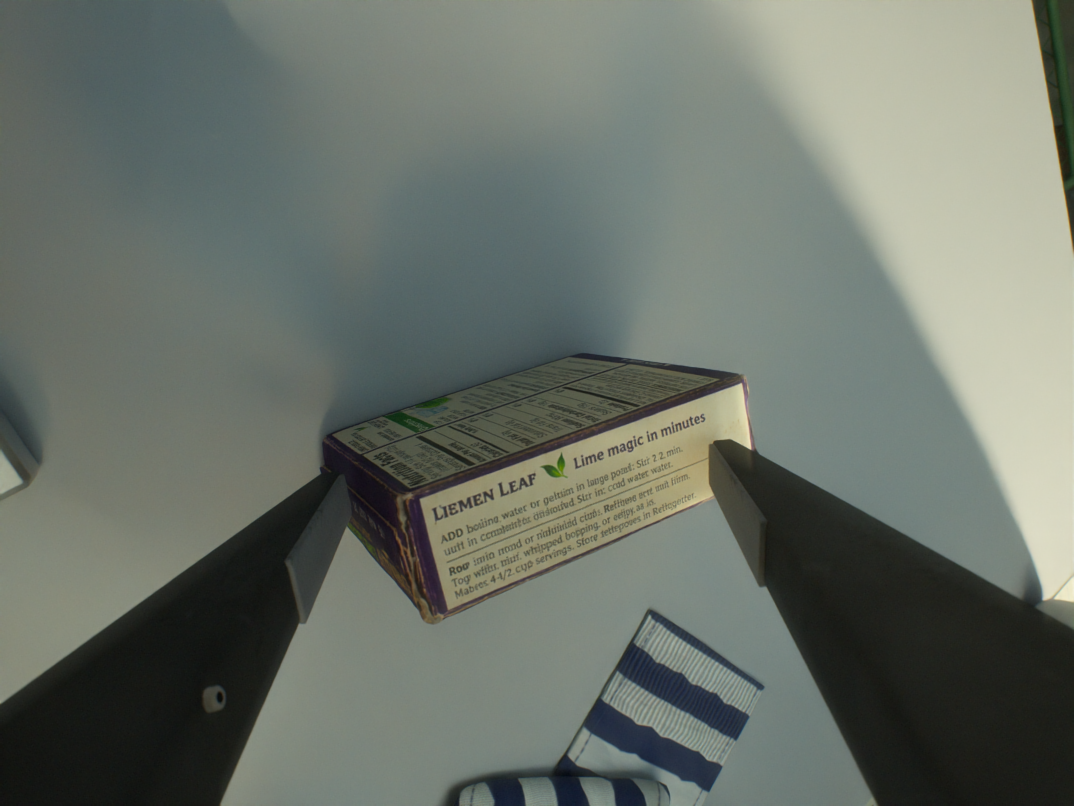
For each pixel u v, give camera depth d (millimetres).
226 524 184
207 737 90
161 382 174
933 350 313
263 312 183
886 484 308
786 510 123
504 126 208
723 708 273
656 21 228
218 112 173
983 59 309
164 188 169
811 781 307
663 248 239
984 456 341
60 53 157
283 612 119
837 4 264
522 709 233
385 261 196
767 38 250
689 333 248
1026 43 323
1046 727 72
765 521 121
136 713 86
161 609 109
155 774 79
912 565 103
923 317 308
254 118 177
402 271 199
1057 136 810
